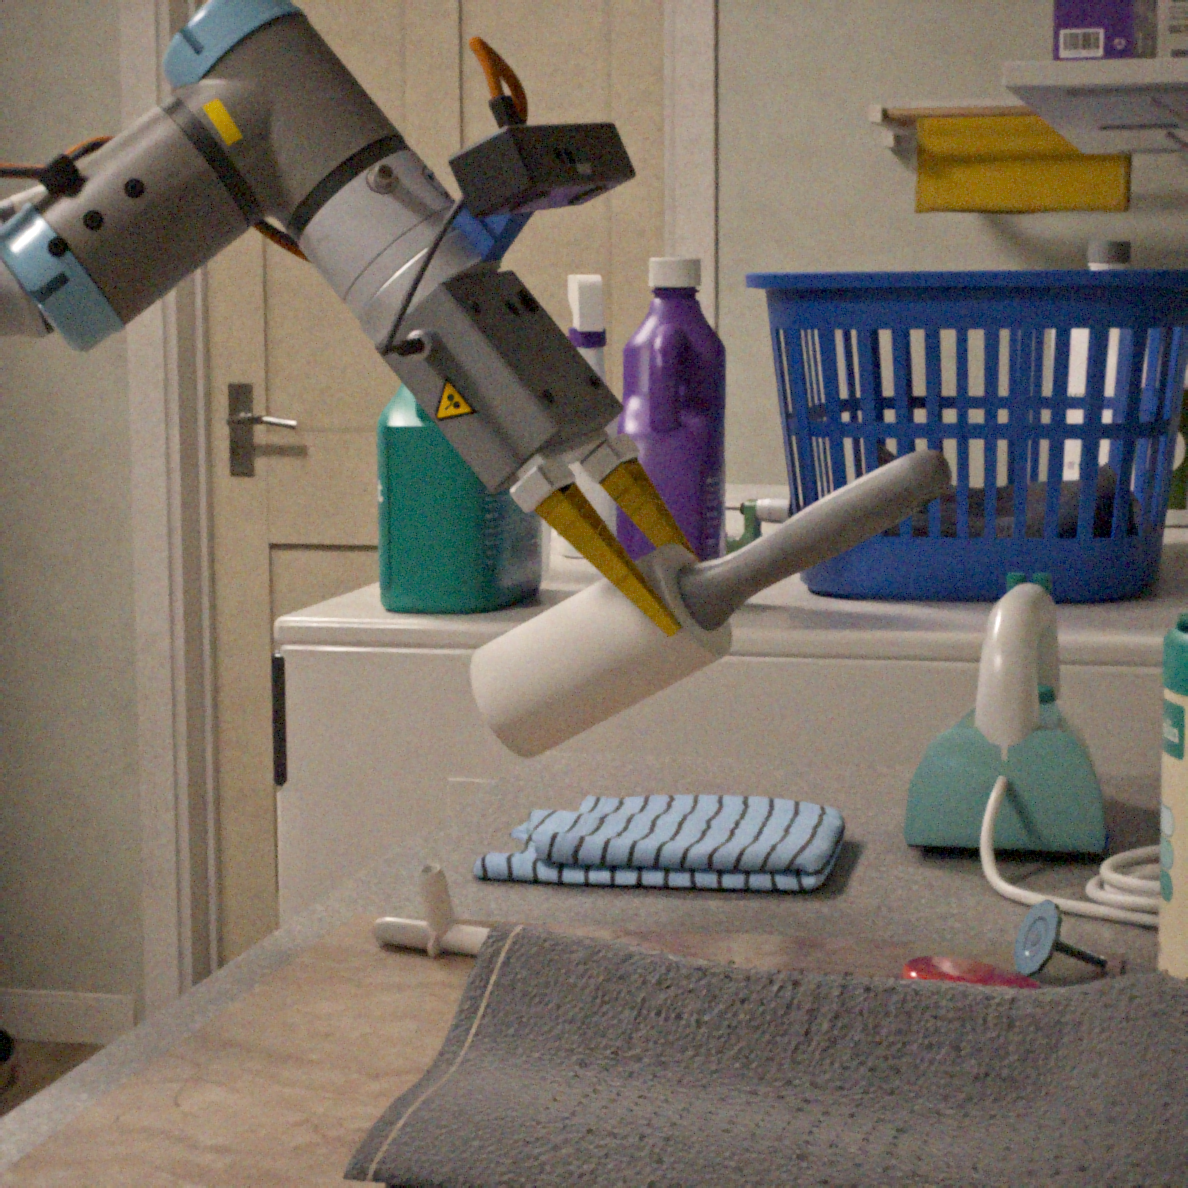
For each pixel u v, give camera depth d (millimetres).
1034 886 1452
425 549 2049
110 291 1077
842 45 3926
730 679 1968
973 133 3634
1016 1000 810
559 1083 818
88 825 4358
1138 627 1951
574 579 2293
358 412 4296
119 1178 980
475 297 1078
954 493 2495
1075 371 2802
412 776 2035
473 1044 845
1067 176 3611
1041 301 2036
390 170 1076
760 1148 760
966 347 2057
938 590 2105
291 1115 1053
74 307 1074
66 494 4300
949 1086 800
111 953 4374
